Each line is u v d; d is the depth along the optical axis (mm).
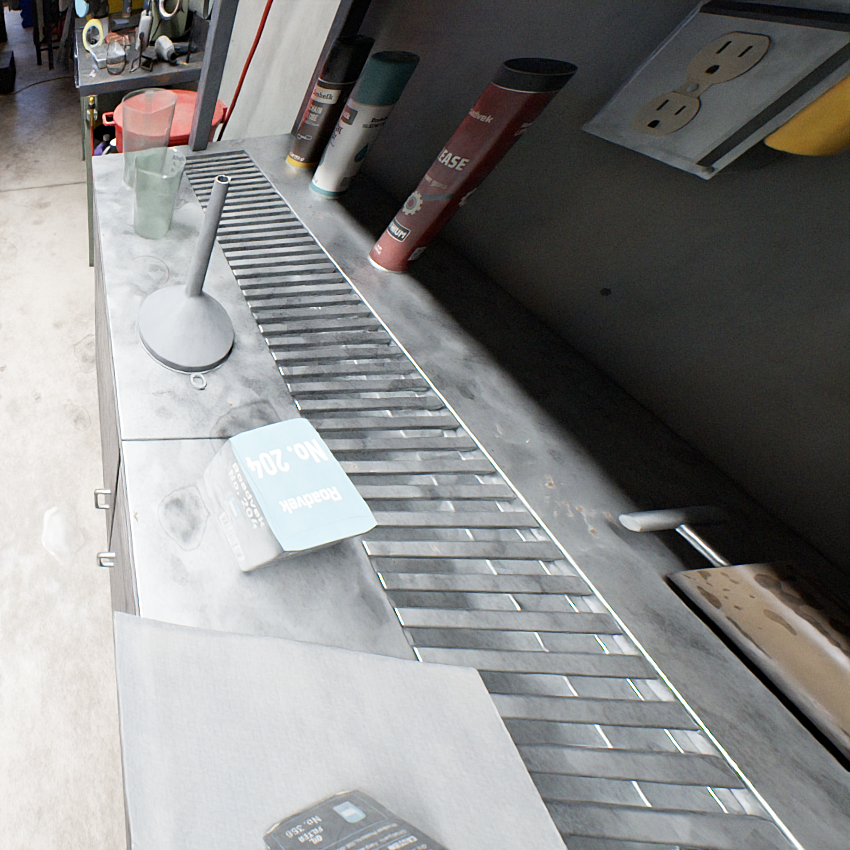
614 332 356
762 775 202
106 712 862
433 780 214
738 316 288
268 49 964
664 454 309
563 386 358
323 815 200
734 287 289
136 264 569
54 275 1981
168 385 418
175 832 212
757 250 278
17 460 1307
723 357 295
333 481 246
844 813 192
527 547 281
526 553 279
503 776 212
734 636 228
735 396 291
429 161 535
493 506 315
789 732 211
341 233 555
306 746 229
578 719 224
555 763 214
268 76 970
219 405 393
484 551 283
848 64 227
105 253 599
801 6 241
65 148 3105
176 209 658
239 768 226
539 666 240
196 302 411
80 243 2148
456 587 271
